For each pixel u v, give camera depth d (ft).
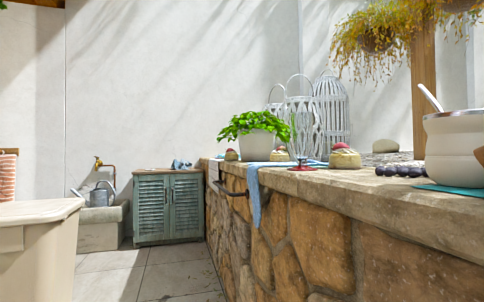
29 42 7.373
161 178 6.930
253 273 3.064
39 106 7.382
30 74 7.352
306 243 1.722
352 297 1.351
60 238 3.733
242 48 8.997
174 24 8.426
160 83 8.257
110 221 6.573
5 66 7.212
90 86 7.733
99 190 7.278
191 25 8.567
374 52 6.112
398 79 10.689
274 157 3.284
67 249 4.057
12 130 7.203
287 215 2.128
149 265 5.793
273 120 4.152
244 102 8.955
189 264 5.822
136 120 8.038
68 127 7.551
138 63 8.104
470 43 11.510
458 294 0.821
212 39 8.735
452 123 0.974
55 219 3.469
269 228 2.482
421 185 1.057
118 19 7.992
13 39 7.280
